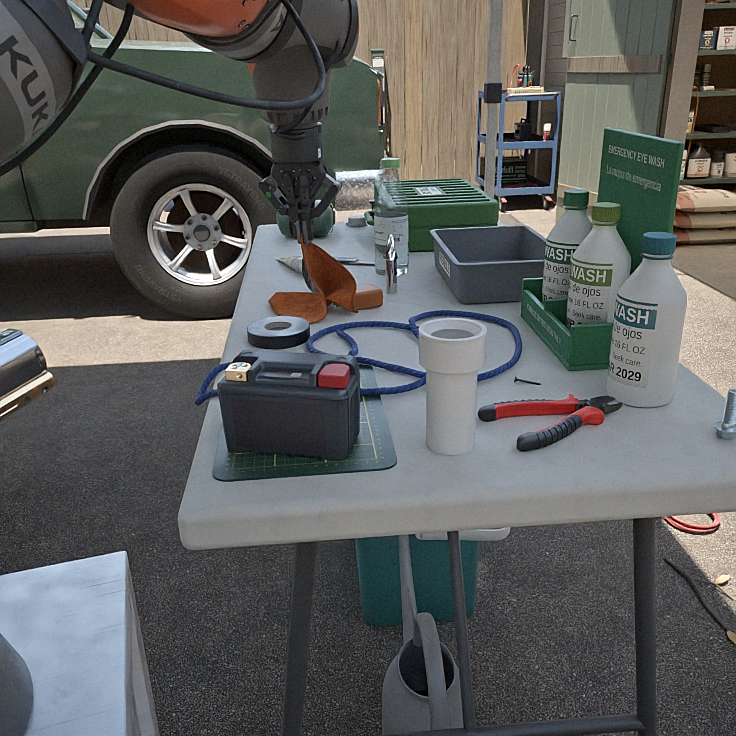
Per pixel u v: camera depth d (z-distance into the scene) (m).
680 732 1.302
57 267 4.484
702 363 2.829
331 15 0.874
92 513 1.988
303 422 0.710
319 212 1.085
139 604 1.646
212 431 0.792
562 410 0.800
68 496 2.071
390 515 0.666
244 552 1.809
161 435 2.397
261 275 1.377
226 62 3.038
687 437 0.751
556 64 5.851
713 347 2.978
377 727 1.325
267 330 1.033
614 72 4.365
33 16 0.484
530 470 0.699
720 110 6.352
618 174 0.979
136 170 3.182
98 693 0.591
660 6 3.944
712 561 1.731
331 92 3.112
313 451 0.721
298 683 0.863
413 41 6.030
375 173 3.253
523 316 1.100
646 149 0.895
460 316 1.125
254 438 0.730
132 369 2.932
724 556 1.747
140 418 2.519
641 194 0.915
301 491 0.676
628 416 0.798
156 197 3.244
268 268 1.423
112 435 2.407
